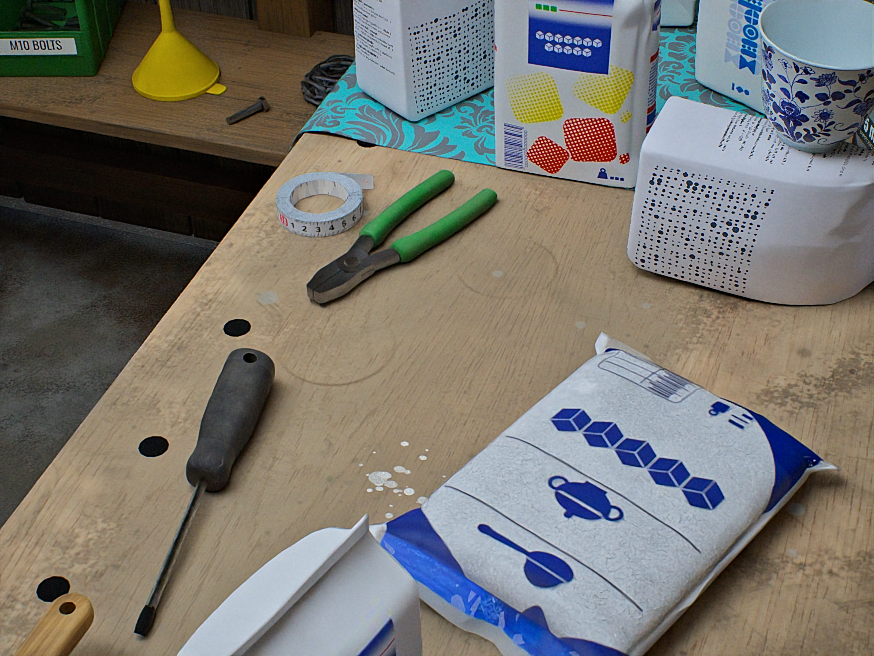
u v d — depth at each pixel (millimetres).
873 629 823
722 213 993
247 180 2391
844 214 977
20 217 2650
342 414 963
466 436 945
